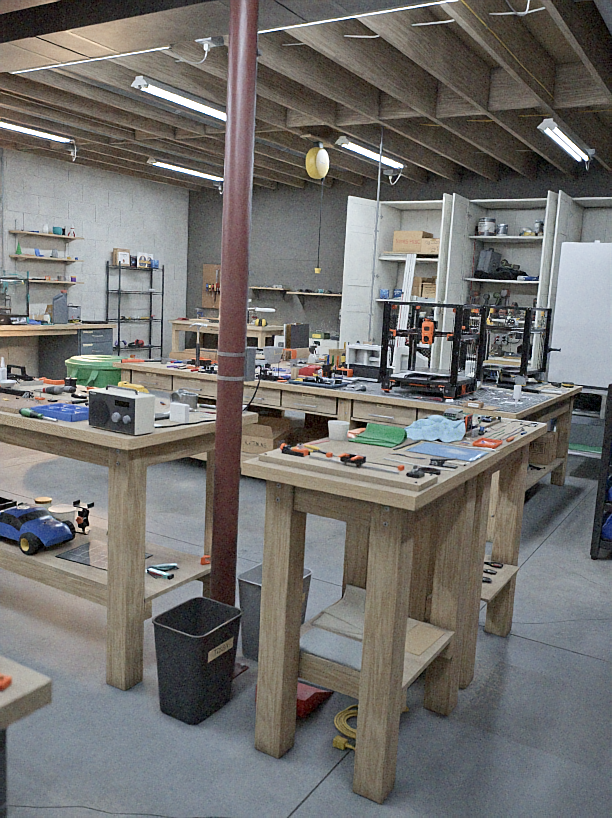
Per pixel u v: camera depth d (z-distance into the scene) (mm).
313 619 2403
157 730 2263
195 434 2542
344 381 4972
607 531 4002
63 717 2305
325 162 6214
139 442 2309
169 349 10113
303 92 5224
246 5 2255
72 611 3044
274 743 2153
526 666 2779
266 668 2140
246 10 2258
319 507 1999
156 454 2473
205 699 2309
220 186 9038
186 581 2682
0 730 865
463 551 2338
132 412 2298
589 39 3771
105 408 2360
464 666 2582
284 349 6189
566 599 3430
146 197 9392
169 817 1896
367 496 1850
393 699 1965
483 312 4643
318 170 6134
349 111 5587
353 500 1942
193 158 7617
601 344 5641
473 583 2533
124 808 1920
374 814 1946
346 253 7704
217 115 5441
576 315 5714
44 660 2642
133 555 2422
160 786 2011
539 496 5235
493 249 7813
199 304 10172
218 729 2284
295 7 2778
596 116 6017
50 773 2041
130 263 9146
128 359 5521
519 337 5217
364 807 1970
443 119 5375
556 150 6644
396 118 5344
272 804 1964
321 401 4677
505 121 5319
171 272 9957
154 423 2542
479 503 2492
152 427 2361
